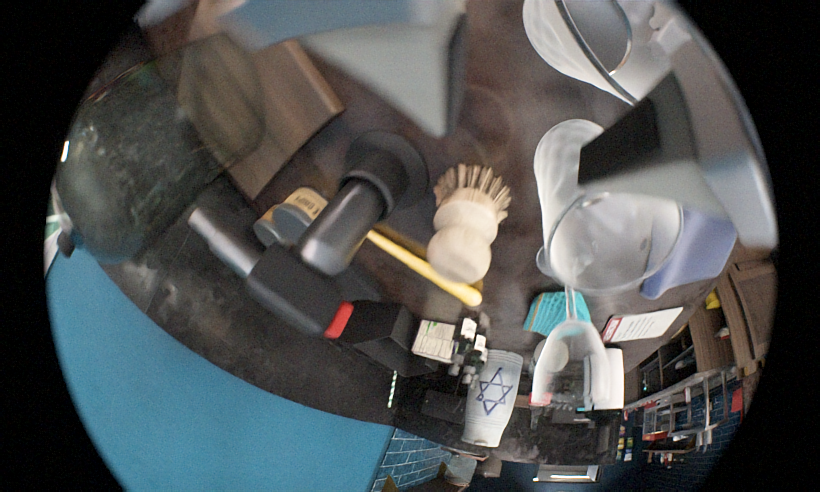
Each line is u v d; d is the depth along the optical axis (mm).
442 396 603
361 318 440
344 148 189
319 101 137
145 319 153
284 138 175
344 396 481
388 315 413
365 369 559
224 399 247
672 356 952
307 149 201
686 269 115
